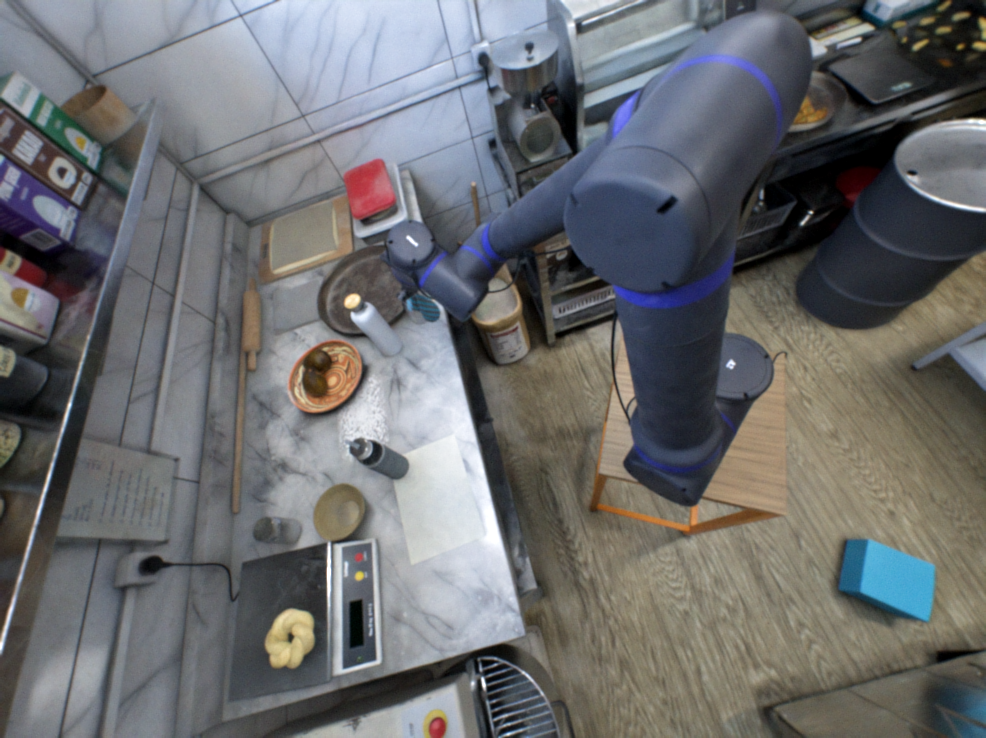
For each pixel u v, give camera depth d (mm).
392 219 1464
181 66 1237
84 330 704
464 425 1129
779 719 1257
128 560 856
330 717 981
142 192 919
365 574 963
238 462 1207
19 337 676
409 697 942
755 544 1618
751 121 283
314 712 1262
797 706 1256
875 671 1387
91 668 759
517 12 1338
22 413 644
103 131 994
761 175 1496
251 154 1506
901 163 1423
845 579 1486
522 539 1646
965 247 1404
